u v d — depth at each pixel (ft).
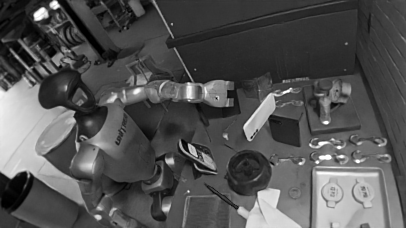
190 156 1.863
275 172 1.947
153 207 2.785
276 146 2.131
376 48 4.624
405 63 3.262
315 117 2.081
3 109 18.775
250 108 2.627
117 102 2.501
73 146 4.887
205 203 1.955
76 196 6.688
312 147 1.951
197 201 1.998
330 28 2.288
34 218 4.966
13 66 24.072
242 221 1.749
